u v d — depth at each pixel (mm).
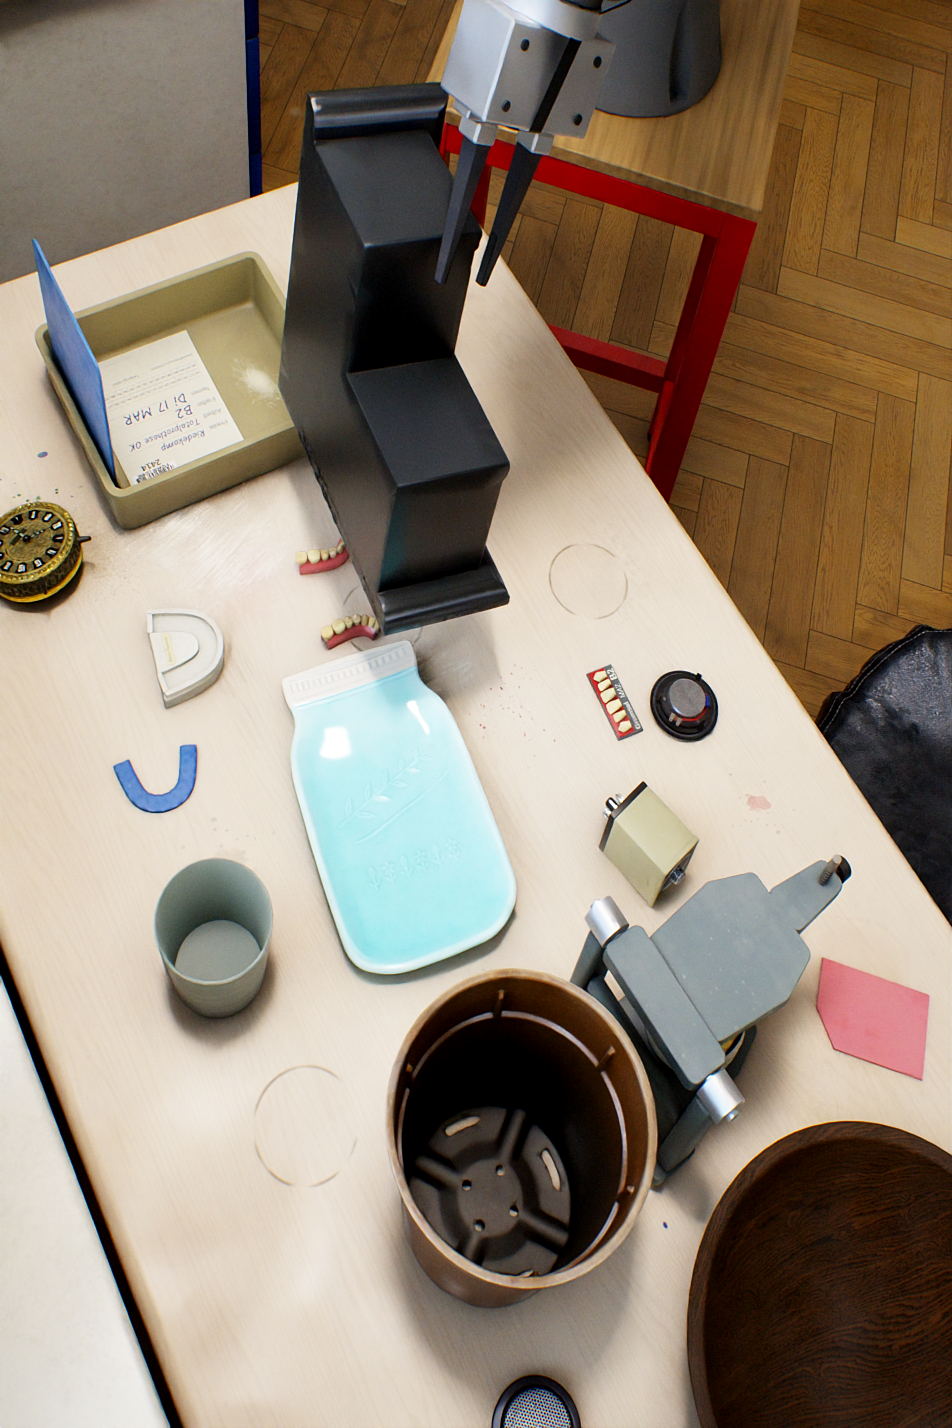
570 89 871
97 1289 710
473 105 843
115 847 1017
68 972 969
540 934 1026
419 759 1067
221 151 1770
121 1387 690
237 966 983
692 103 1593
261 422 1212
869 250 2623
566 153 1543
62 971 969
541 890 1043
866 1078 1005
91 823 1023
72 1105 929
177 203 1789
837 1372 897
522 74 838
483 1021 867
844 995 1031
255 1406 857
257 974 935
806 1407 884
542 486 1223
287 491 1186
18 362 1215
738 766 1115
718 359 2442
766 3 1708
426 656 1126
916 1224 924
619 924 875
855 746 1459
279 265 1307
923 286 2595
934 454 2401
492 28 824
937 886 1360
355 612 1138
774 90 1631
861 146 2762
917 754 1450
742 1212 889
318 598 1140
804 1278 918
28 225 1688
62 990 963
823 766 1124
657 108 1572
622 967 867
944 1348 906
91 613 1106
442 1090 914
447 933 1002
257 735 1074
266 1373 867
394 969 980
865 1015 1026
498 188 2576
